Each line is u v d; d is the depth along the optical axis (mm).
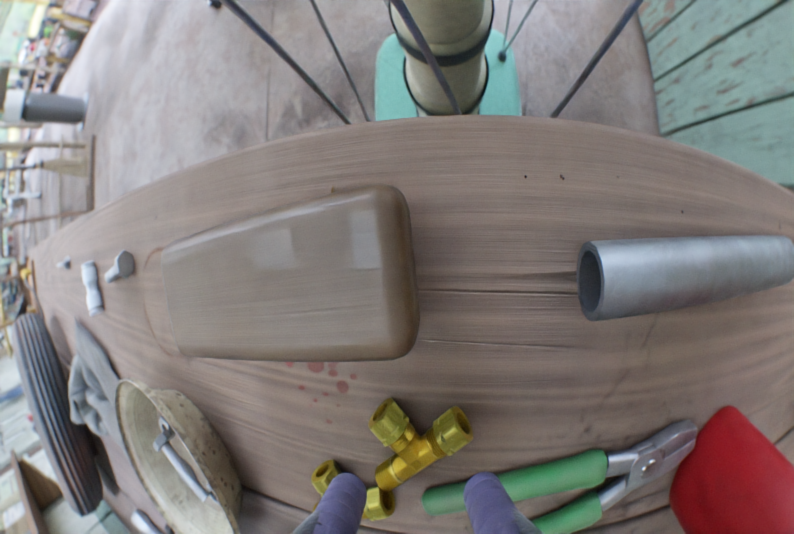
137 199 166
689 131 490
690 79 424
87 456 245
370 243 82
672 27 425
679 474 96
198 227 151
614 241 89
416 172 118
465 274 120
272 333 95
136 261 175
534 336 117
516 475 120
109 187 1410
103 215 185
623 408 109
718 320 86
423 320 127
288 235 88
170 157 1201
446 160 115
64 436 208
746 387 79
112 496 354
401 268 84
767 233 63
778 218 56
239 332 99
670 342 98
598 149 97
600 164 98
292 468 162
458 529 142
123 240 178
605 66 710
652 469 95
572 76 756
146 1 1130
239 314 98
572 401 116
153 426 192
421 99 505
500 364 122
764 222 64
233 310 98
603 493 109
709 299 72
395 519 150
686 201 86
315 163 128
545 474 113
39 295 342
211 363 165
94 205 1510
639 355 104
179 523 176
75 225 212
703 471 76
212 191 145
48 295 300
